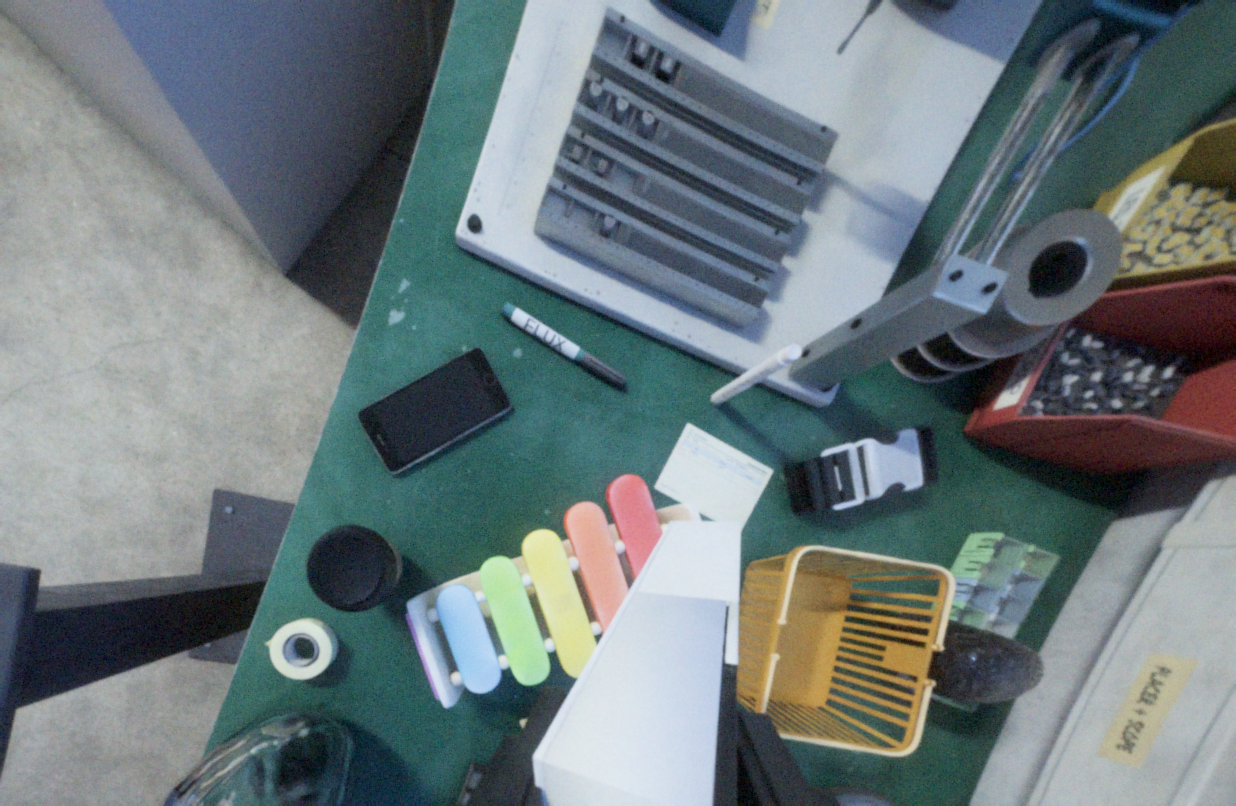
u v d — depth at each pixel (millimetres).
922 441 404
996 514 441
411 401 377
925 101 392
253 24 734
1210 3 419
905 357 414
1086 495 446
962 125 396
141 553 1085
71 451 1057
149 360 1057
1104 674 406
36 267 1029
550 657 413
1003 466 438
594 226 356
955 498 436
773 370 334
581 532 347
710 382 407
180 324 1057
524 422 395
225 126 776
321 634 374
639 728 65
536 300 388
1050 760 414
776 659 343
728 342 392
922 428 398
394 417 377
